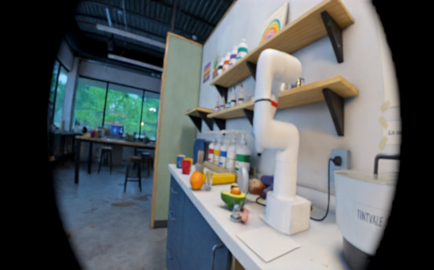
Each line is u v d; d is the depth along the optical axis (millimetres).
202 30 5195
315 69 846
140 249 1810
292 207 481
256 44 1364
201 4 4090
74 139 5365
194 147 2401
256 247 395
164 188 2421
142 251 1784
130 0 4053
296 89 724
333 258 356
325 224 557
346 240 324
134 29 5171
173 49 2514
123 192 3529
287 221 481
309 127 857
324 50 801
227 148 1360
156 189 2364
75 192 2870
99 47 4716
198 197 731
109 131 6538
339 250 389
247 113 1157
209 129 2052
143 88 7313
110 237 1881
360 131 622
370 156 577
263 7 1311
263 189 876
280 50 991
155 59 5627
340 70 718
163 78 2430
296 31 804
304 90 688
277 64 536
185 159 1303
